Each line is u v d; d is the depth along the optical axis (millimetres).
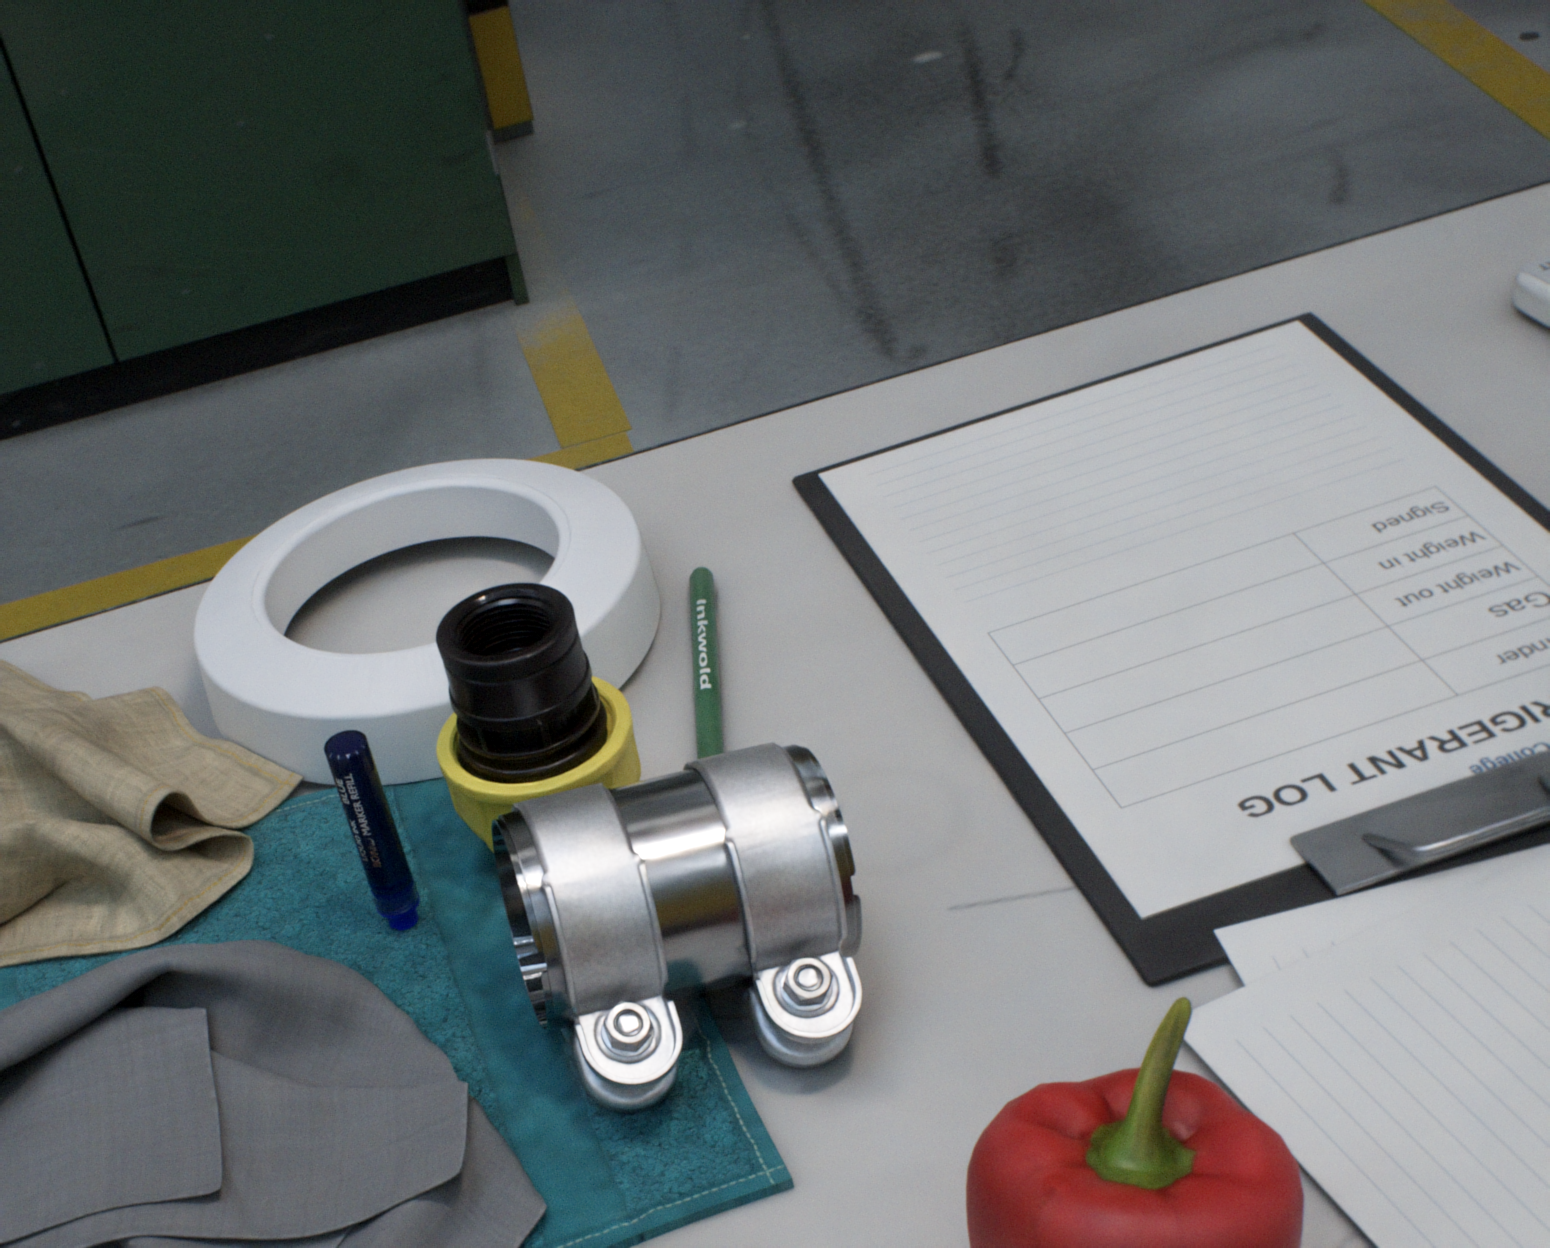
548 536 943
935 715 850
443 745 806
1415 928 720
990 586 893
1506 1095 667
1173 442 941
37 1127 749
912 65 3006
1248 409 948
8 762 885
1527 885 724
